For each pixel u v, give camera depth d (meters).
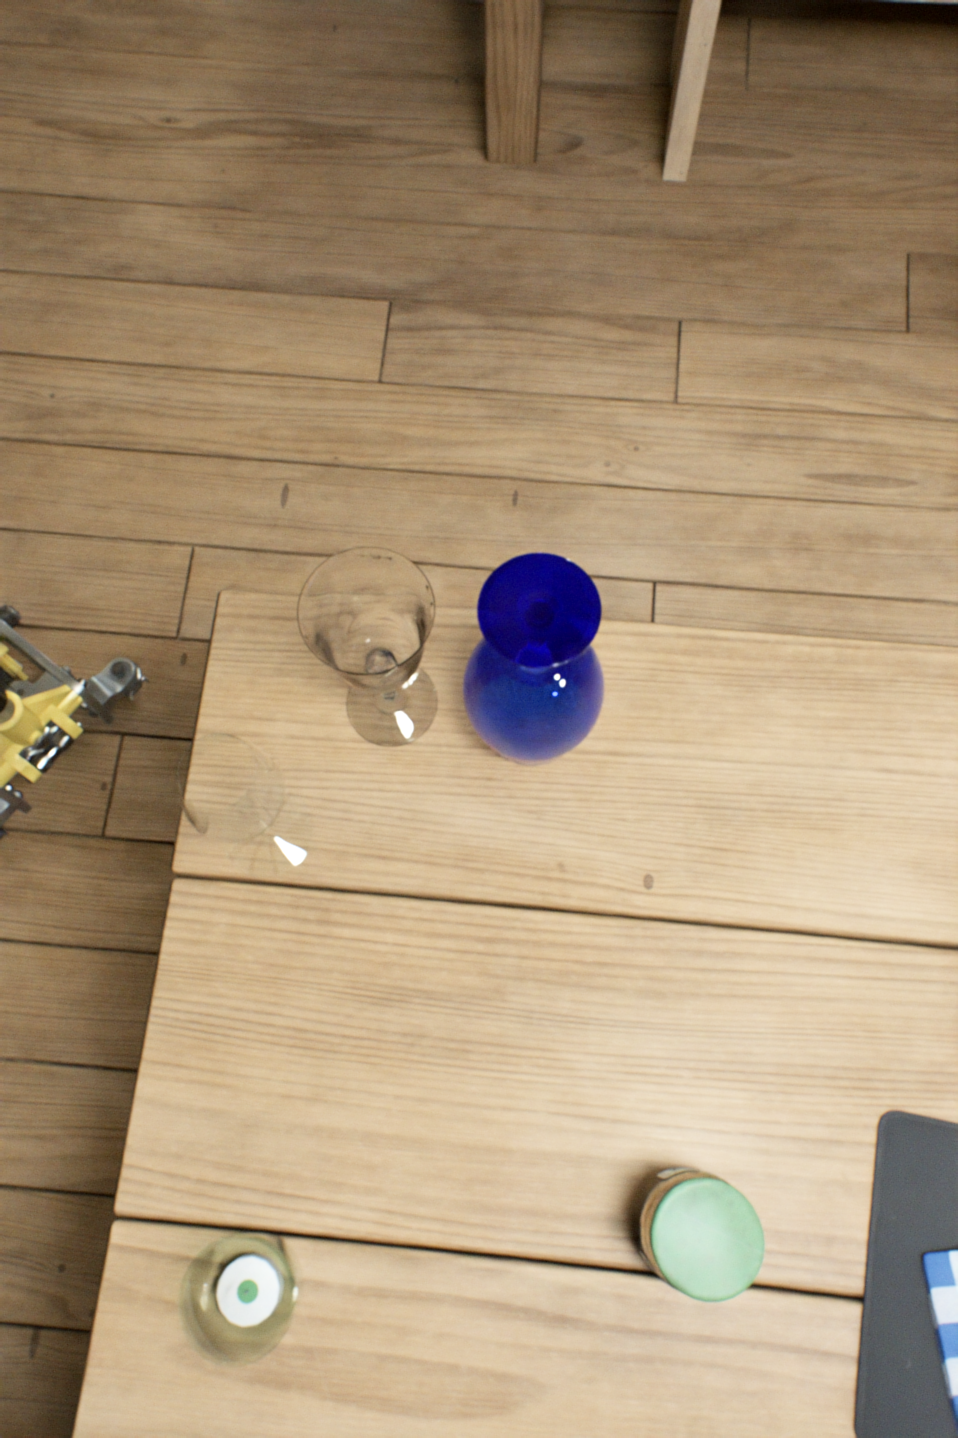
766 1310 0.730
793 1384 0.718
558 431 1.771
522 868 0.815
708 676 0.855
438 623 0.872
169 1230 0.751
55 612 1.699
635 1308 0.732
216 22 2.019
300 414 1.790
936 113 1.928
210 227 1.895
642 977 0.791
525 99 1.792
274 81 1.979
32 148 1.947
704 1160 0.756
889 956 0.792
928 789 0.826
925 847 0.814
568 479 1.747
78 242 1.891
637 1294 0.734
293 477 1.757
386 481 1.752
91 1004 1.531
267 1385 0.724
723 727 0.843
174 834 1.597
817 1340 0.725
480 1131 0.764
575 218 1.885
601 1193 0.751
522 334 1.824
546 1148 0.760
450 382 1.801
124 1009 1.528
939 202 1.877
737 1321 0.729
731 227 1.873
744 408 1.781
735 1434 0.711
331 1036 0.784
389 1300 0.736
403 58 1.988
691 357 1.804
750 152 1.915
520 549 1.714
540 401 1.788
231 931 0.806
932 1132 0.755
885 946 0.795
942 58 1.960
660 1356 0.724
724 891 0.808
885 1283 0.730
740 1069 0.772
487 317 1.834
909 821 0.820
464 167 1.919
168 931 0.807
